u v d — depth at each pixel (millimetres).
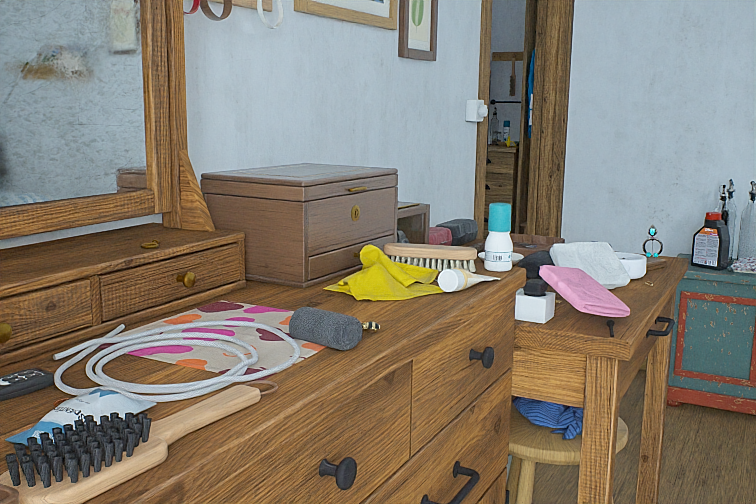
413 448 955
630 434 2737
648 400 1938
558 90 3339
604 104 3317
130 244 985
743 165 3111
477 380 1144
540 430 1653
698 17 3101
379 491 880
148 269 932
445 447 1053
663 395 1919
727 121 3112
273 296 1062
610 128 3322
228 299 1043
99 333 874
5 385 687
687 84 3157
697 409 2972
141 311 932
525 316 1330
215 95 1332
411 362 928
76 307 841
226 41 1344
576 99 3367
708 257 2894
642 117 3256
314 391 715
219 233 1076
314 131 1620
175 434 598
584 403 1289
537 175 3439
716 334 2872
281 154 1523
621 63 3260
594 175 3383
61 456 509
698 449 2624
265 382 715
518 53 6241
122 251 939
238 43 1373
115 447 535
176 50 1065
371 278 1064
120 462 539
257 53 1424
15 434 615
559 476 2420
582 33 3313
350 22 1706
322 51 1618
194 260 1004
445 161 2258
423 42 2028
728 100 3098
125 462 540
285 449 695
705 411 2953
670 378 2973
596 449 1291
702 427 2805
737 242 3165
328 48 1637
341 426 784
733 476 2435
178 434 602
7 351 778
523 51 6225
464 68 2317
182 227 1107
